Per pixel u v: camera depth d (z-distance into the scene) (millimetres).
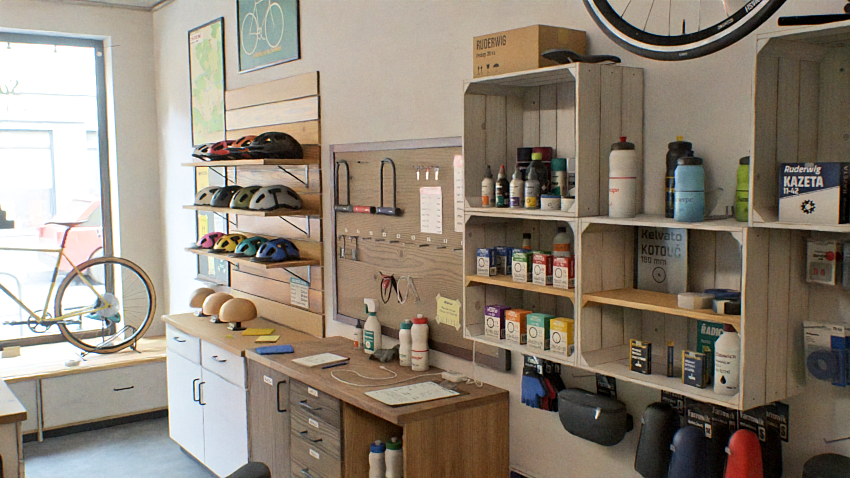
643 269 2390
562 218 2380
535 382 2758
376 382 3185
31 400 5187
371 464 3133
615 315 2430
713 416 2311
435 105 3325
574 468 2794
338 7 3919
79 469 4756
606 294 2320
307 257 4301
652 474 2365
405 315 3558
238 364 4040
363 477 3195
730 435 2237
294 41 4296
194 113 5583
